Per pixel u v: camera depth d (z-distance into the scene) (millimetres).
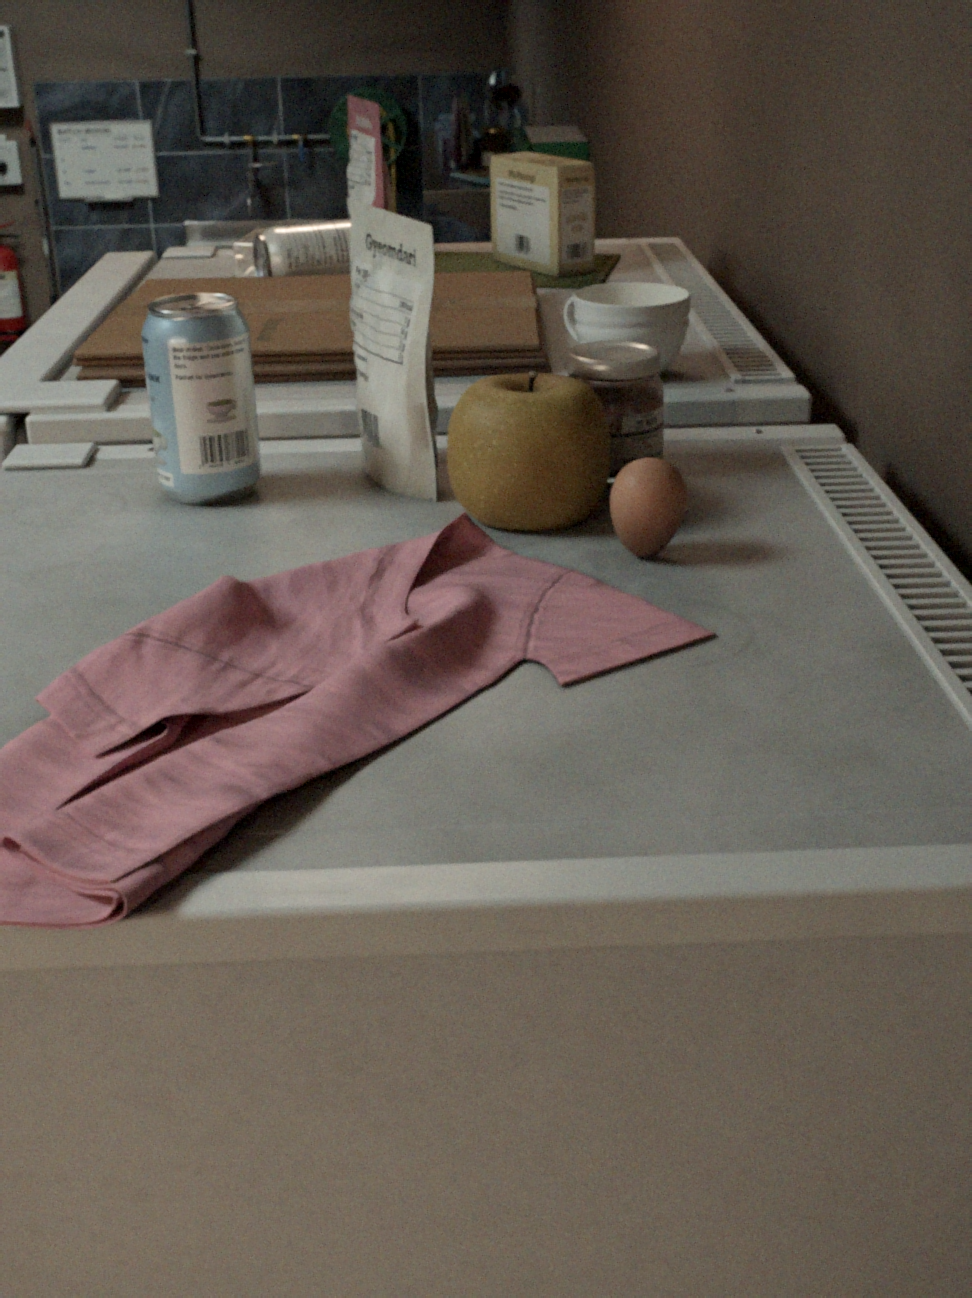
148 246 7112
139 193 7006
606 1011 601
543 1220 643
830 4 1269
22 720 725
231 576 803
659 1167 634
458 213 4125
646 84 2377
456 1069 610
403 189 7057
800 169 1393
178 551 923
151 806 635
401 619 806
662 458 1035
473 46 6833
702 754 683
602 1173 634
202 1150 621
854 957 596
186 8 6685
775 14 1473
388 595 841
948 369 1005
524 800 649
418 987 593
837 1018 607
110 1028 595
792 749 685
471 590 826
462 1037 603
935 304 1027
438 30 6801
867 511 955
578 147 3295
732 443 1098
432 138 5139
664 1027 605
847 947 594
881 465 1167
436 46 6827
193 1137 618
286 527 957
